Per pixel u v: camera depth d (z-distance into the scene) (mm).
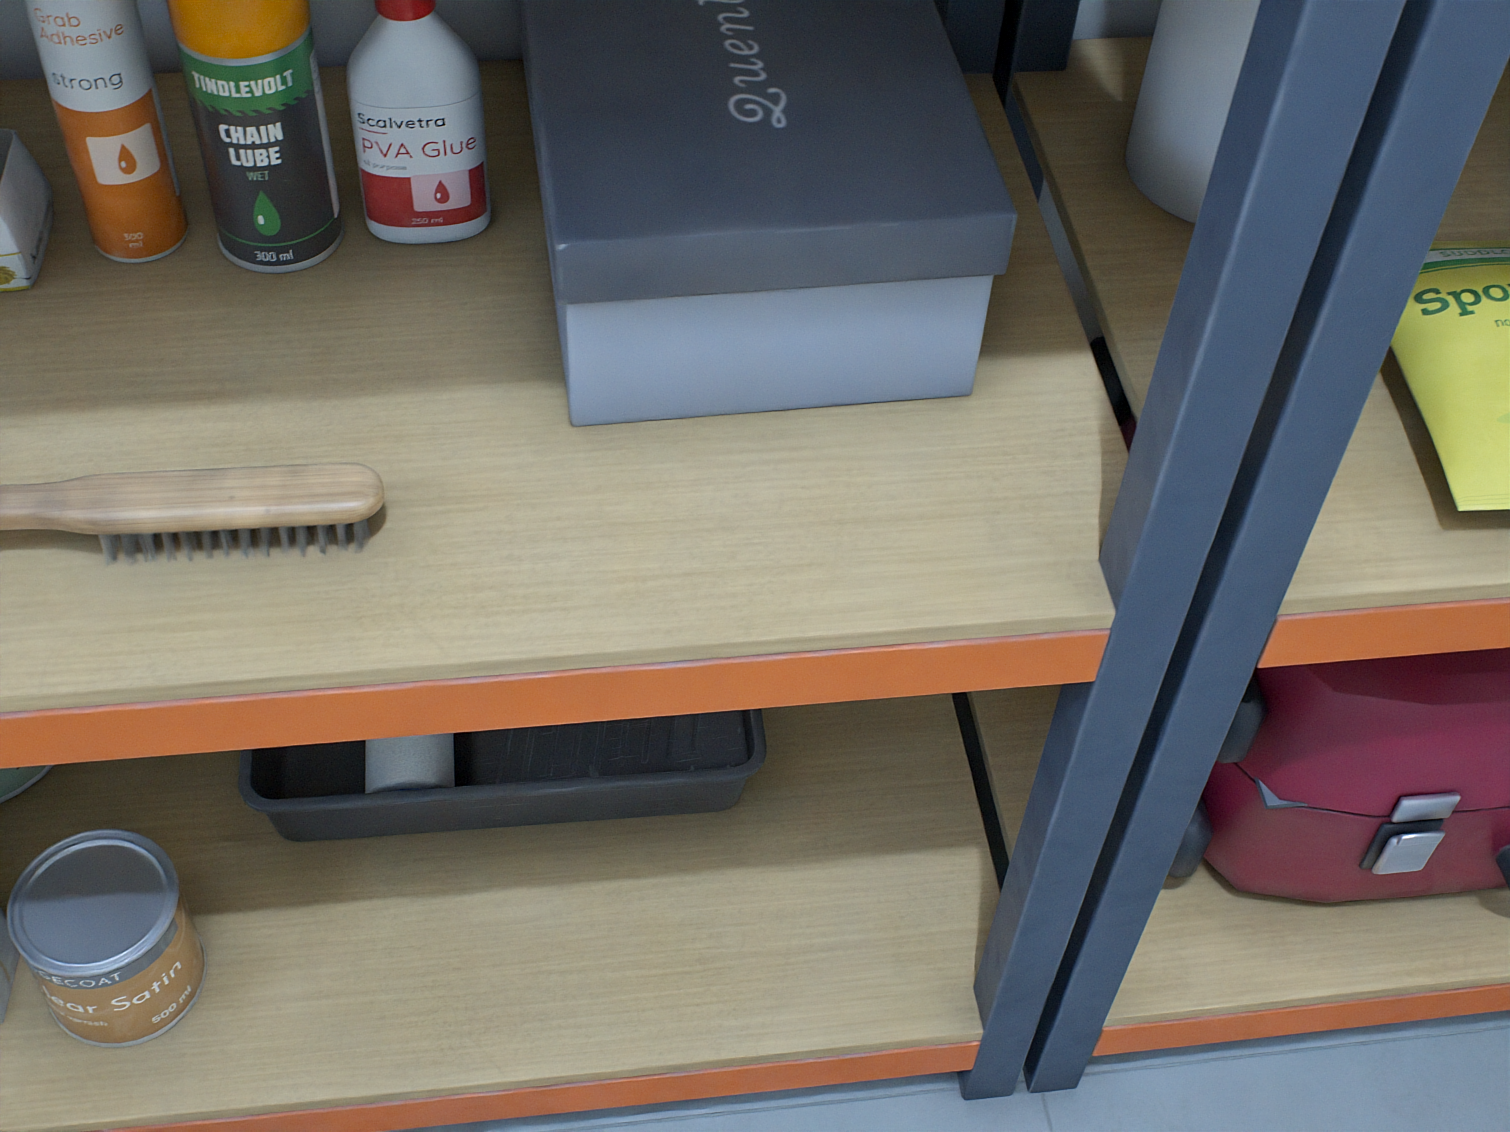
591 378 864
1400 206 661
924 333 877
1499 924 1218
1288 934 1206
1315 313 703
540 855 1217
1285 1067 1252
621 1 917
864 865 1224
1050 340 945
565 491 861
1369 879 1174
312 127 902
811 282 835
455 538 839
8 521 792
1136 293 972
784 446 887
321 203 935
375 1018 1136
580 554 836
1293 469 766
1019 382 924
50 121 1023
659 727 1232
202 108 879
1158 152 1002
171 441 869
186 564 821
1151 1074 1244
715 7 918
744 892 1206
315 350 914
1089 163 1043
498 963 1164
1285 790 1106
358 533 821
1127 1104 1230
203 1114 1094
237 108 872
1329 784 1095
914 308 863
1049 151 1049
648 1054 1129
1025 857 1017
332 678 790
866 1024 1150
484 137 941
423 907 1187
